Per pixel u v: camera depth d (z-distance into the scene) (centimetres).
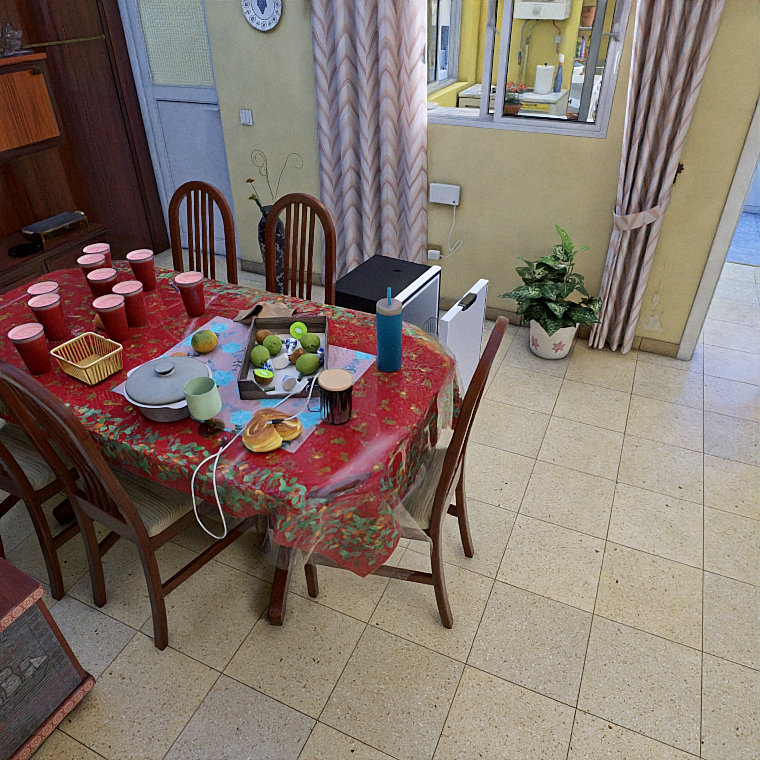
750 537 215.0
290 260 392.3
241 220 391.7
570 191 294.0
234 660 178.9
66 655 155.0
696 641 181.8
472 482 240.6
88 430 152.3
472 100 388.3
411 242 338.2
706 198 269.9
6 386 142.9
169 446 146.5
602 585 199.3
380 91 297.0
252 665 177.6
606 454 253.4
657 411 277.5
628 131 257.5
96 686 172.2
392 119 304.2
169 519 166.2
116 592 199.0
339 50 293.0
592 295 317.8
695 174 266.6
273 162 357.6
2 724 141.7
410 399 161.5
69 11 331.2
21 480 172.4
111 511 164.6
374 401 160.9
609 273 296.4
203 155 395.5
